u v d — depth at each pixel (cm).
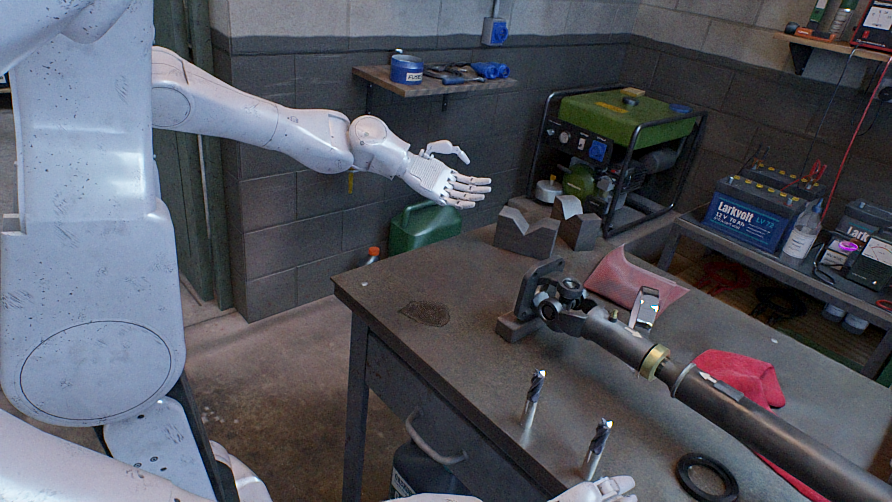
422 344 85.2
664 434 76.0
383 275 100.2
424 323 89.8
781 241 224.4
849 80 236.3
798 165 258.2
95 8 27.4
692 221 239.7
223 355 195.7
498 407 76.0
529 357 86.1
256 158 182.5
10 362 51.2
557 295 102.5
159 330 56.9
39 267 48.3
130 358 56.8
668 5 282.5
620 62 306.2
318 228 213.6
